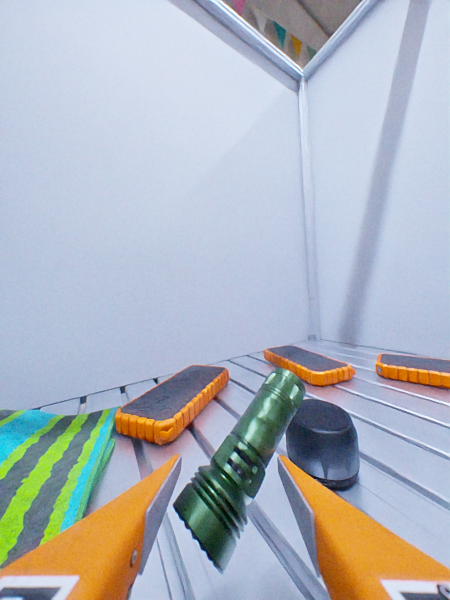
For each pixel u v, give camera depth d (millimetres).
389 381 333
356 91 539
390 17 476
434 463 177
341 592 57
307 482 95
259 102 572
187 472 179
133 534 67
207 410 275
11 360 296
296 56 1862
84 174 350
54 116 331
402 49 459
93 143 358
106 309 360
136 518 71
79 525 67
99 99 366
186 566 117
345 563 56
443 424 228
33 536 130
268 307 564
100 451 194
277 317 581
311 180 654
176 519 142
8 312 296
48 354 317
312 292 649
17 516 139
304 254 655
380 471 171
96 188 358
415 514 138
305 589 115
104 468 189
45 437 211
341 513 73
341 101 572
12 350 297
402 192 467
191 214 452
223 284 489
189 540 130
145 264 397
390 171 484
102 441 207
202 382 311
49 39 332
